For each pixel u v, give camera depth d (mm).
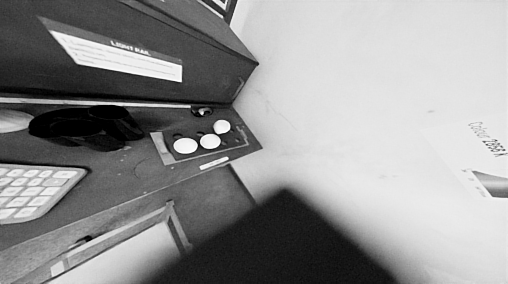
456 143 234
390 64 252
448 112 228
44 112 250
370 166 351
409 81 244
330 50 309
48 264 372
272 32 391
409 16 216
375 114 299
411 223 338
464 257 292
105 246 568
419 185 296
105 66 235
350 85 310
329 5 279
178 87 358
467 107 213
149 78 295
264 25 399
